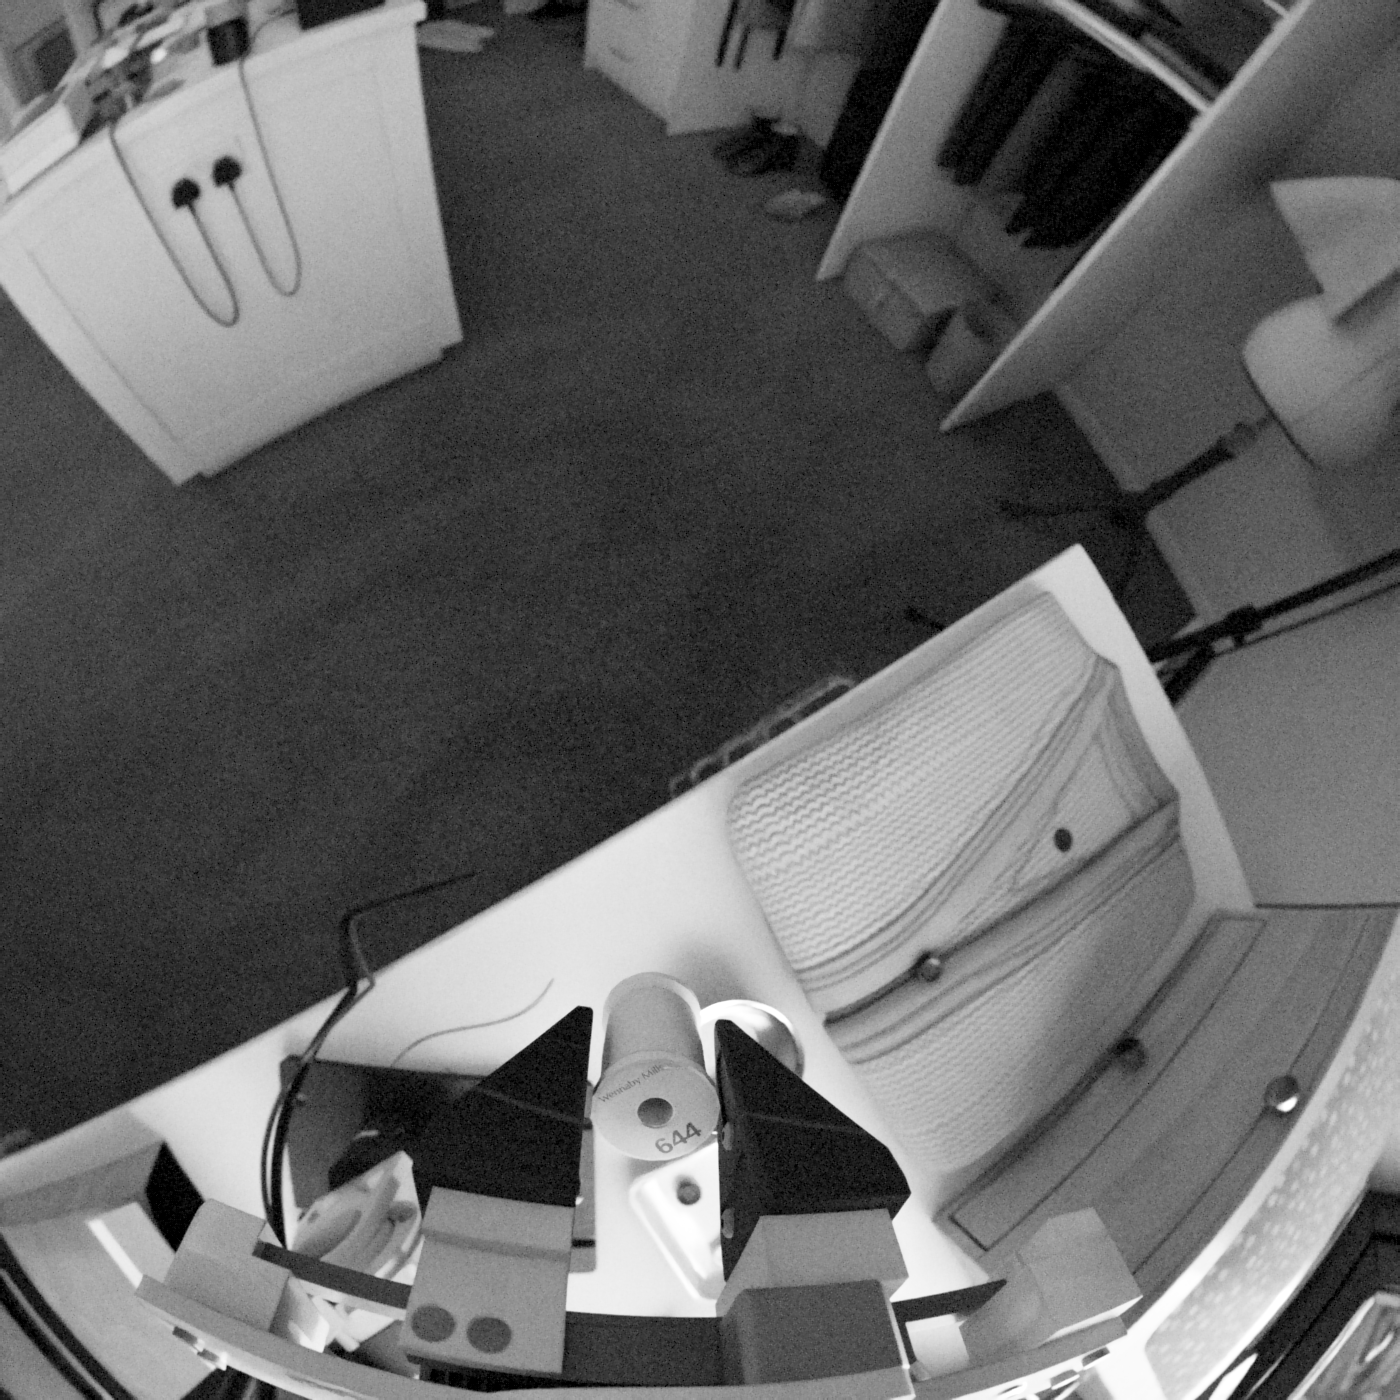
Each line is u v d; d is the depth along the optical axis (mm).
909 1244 307
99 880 990
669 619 1323
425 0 1615
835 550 1426
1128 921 344
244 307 870
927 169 1291
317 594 1208
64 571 1098
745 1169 96
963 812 328
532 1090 101
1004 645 370
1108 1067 337
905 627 1415
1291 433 813
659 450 1408
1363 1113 184
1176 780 411
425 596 1247
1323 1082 190
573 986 316
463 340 1395
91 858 995
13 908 913
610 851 335
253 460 1242
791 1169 87
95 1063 888
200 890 1039
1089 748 375
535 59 1775
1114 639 426
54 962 917
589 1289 275
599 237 1542
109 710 1068
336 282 959
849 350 1582
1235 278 984
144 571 1143
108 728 1060
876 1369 51
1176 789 406
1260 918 343
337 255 903
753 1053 126
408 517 1276
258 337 953
